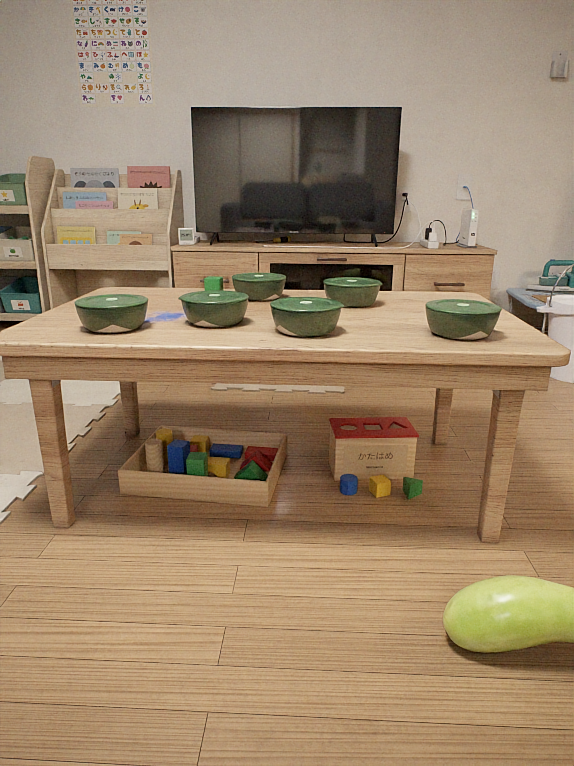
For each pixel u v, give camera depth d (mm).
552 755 673
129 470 1231
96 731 699
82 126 2706
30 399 1798
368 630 864
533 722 715
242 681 772
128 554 1042
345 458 1298
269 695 751
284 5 2503
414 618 890
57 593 940
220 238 2842
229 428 1606
